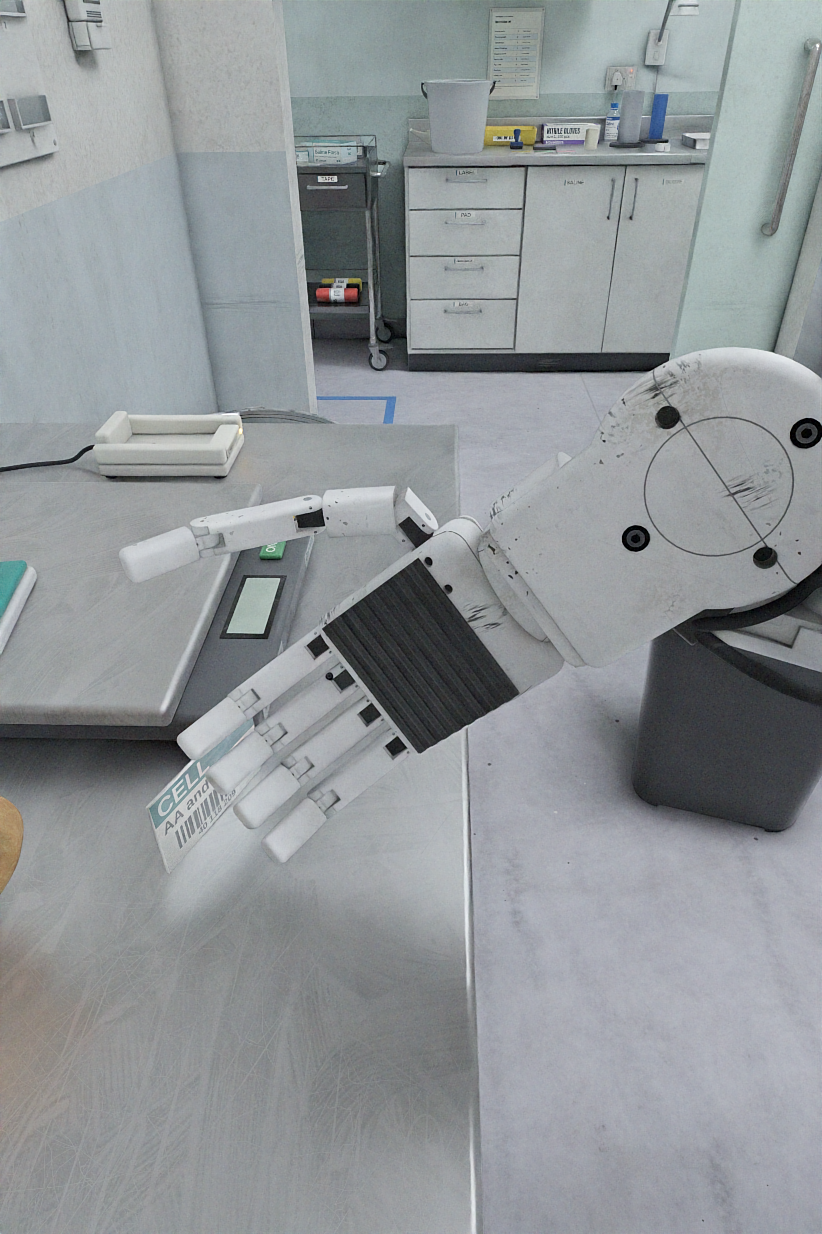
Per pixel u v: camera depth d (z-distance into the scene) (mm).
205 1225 294
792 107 1704
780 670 1290
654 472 245
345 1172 307
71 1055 344
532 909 1405
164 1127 321
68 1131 320
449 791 463
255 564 614
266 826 444
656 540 251
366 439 881
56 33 1159
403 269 3966
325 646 360
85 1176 307
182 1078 336
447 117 3112
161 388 1611
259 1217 296
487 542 275
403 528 330
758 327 1983
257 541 328
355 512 323
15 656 499
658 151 3175
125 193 1417
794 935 1357
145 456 790
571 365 3700
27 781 474
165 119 1615
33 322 1103
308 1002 362
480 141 3203
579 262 3365
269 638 537
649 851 1502
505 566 276
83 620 529
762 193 1804
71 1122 323
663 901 1414
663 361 3672
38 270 1115
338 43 3420
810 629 266
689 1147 1099
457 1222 294
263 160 1684
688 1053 1201
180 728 478
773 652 271
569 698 1856
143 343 1511
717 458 238
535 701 1849
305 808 355
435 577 324
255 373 1965
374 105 3552
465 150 3185
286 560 618
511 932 1369
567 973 1307
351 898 406
